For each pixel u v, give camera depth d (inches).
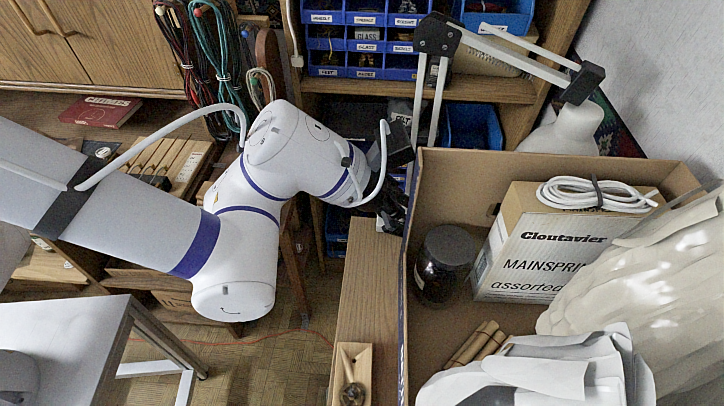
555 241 17.05
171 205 15.57
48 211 12.57
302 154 18.25
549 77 18.45
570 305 15.04
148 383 48.93
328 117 42.60
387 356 24.92
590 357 8.25
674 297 11.80
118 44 32.88
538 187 16.32
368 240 31.44
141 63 34.17
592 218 15.70
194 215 16.24
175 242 15.31
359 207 22.80
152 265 15.52
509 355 11.33
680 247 11.80
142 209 14.50
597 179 17.09
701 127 16.96
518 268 19.04
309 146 18.36
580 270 16.02
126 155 12.97
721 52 16.20
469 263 18.94
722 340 10.06
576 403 8.06
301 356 51.47
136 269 43.00
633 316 12.55
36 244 46.32
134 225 14.27
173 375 49.63
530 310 22.03
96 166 13.83
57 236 13.22
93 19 31.29
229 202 19.28
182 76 34.70
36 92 48.61
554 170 16.85
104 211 13.59
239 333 52.40
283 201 20.90
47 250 44.69
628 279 12.98
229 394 48.12
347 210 57.60
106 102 42.76
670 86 18.97
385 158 19.40
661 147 19.29
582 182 15.90
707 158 16.53
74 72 35.56
